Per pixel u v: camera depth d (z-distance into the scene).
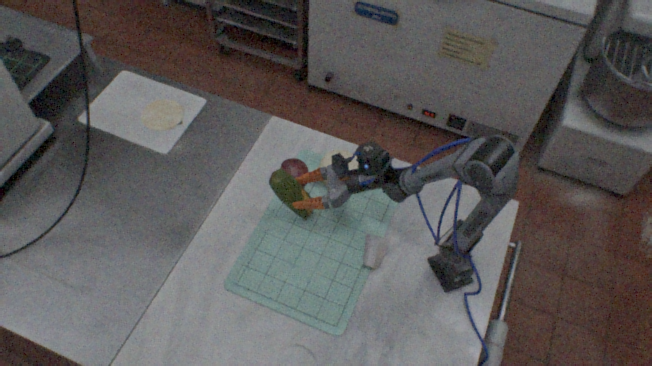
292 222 1.354
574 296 2.225
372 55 2.462
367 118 2.737
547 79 2.190
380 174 1.202
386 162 1.197
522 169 2.589
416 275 1.287
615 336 2.134
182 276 1.263
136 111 1.531
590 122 2.293
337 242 1.326
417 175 1.119
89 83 1.602
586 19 1.934
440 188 1.433
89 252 1.289
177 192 1.395
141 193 1.389
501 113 2.421
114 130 1.488
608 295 2.233
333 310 1.227
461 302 1.252
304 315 1.217
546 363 2.063
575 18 1.947
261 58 2.957
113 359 1.152
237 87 2.826
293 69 2.917
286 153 1.481
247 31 3.079
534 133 2.721
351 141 2.648
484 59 2.235
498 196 0.970
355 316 1.223
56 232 1.316
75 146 1.467
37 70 1.502
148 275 1.261
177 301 1.228
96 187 1.394
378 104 2.691
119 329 1.186
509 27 2.079
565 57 2.082
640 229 2.422
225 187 1.412
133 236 1.318
